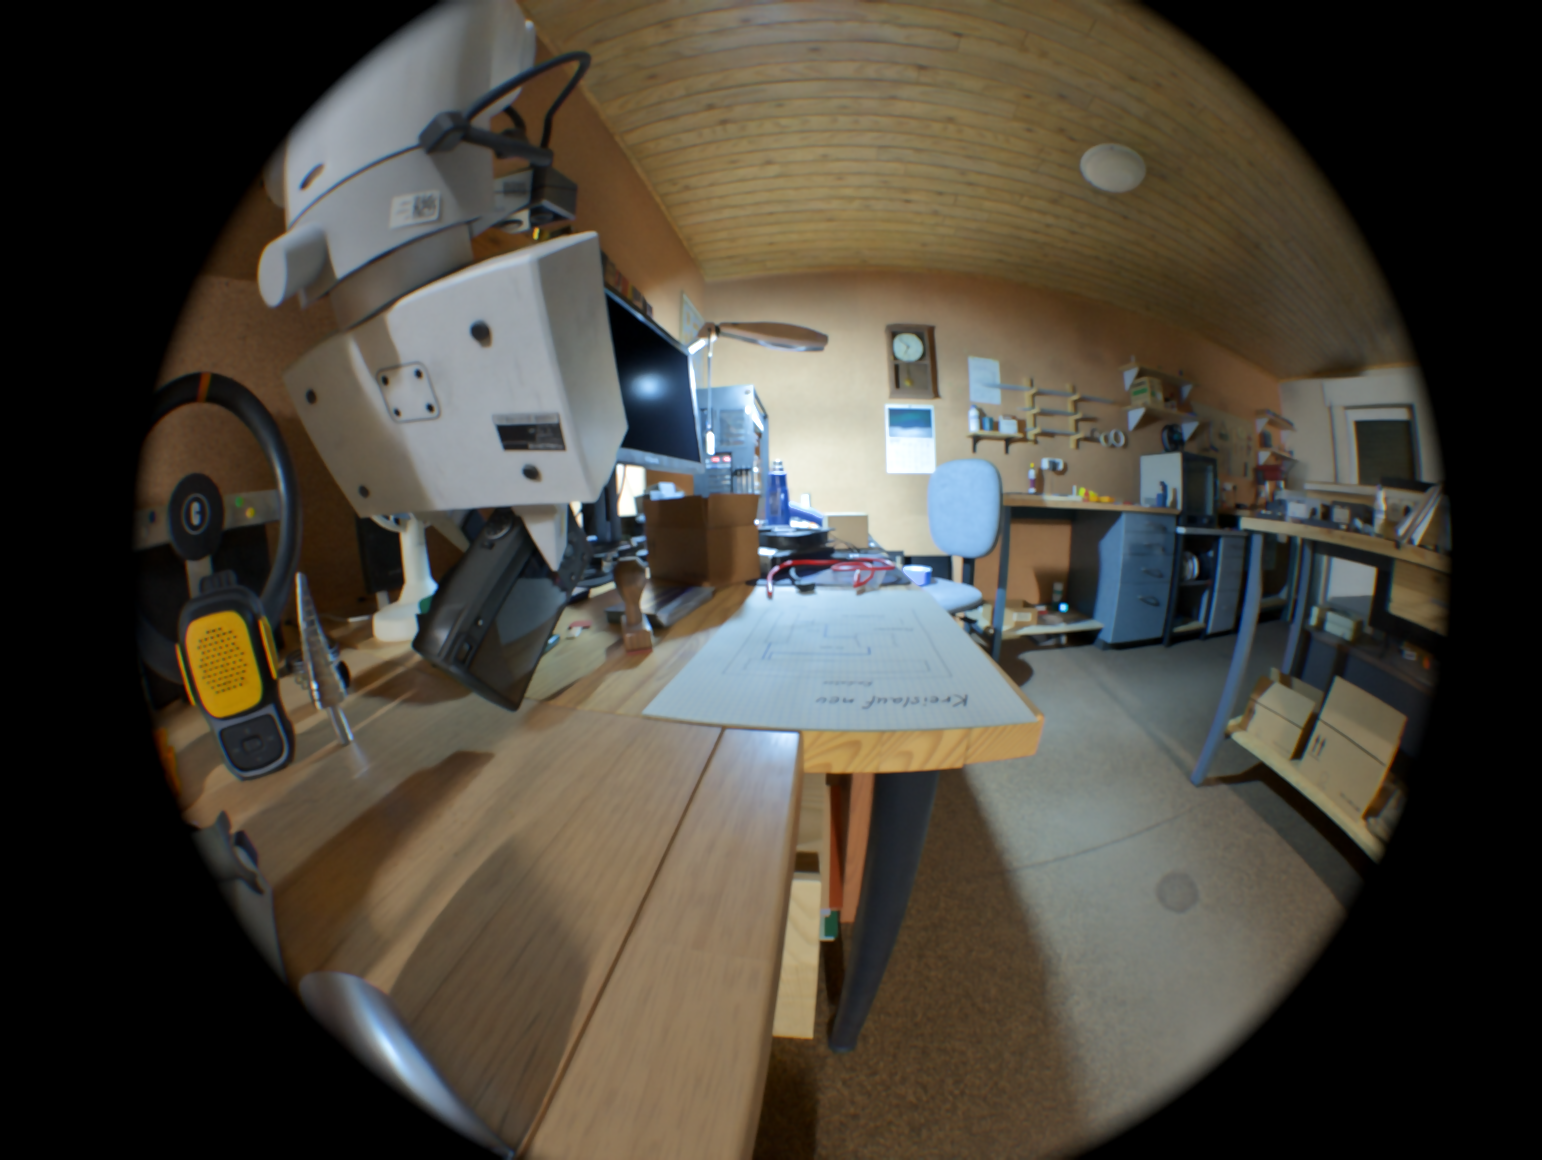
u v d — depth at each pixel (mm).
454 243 63
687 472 966
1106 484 2141
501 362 80
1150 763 870
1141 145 494
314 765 78
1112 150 601
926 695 207
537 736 162
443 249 60
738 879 95
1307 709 363
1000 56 388
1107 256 1381
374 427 82
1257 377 1707
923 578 1682
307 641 91
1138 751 951
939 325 2102
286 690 119
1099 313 1930
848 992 251
